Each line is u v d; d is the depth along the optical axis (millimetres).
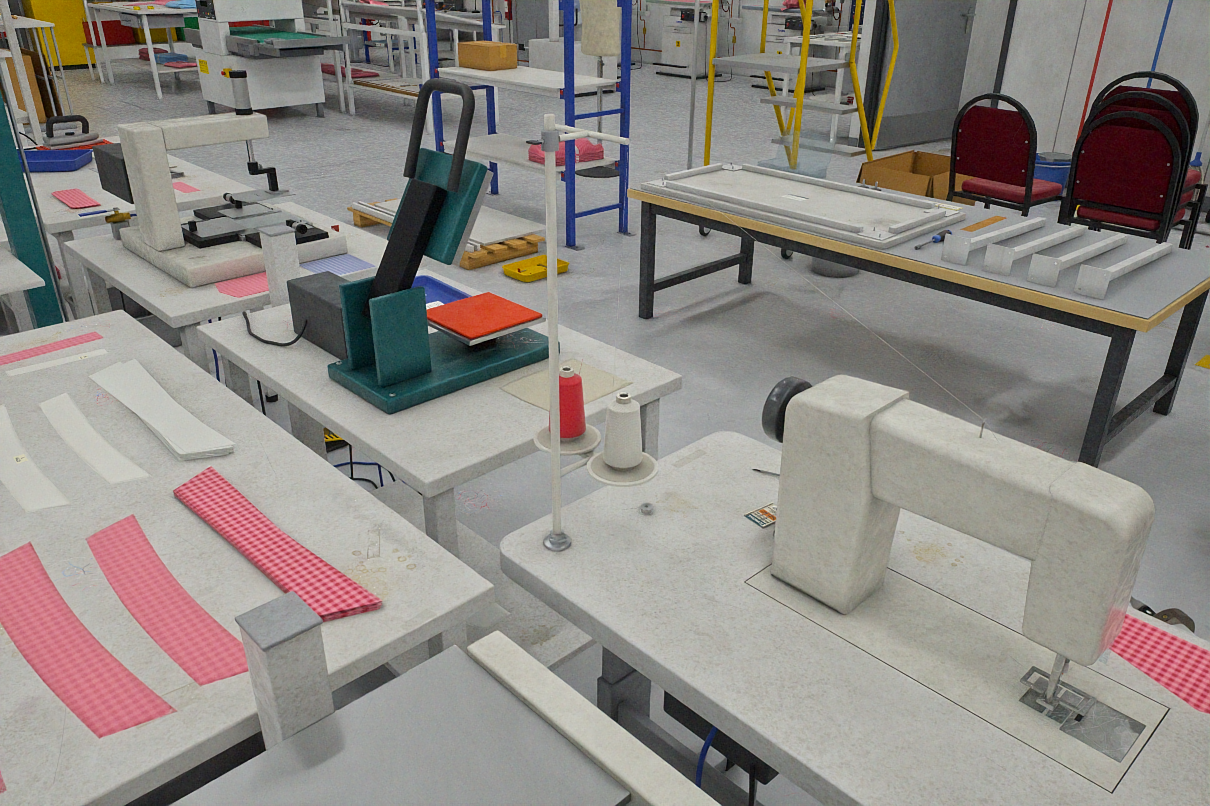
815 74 10995
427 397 1712
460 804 844
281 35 8565
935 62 7838
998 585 1305
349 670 1101
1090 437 2953
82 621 1158
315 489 1440
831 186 3977
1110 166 4095
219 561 1272
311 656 937
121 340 1964
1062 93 6545
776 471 1581
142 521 1357
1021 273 3053
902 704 1099
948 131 8270
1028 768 1015
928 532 1421
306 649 930
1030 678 1140
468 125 1613
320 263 2501
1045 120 6683
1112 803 975
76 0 11868
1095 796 983
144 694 1045
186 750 978
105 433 1596
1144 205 4069
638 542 1390
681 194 3884
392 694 966
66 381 1781
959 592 1290
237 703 1037
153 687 1057
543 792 857
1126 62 6200
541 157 5298
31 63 8163
